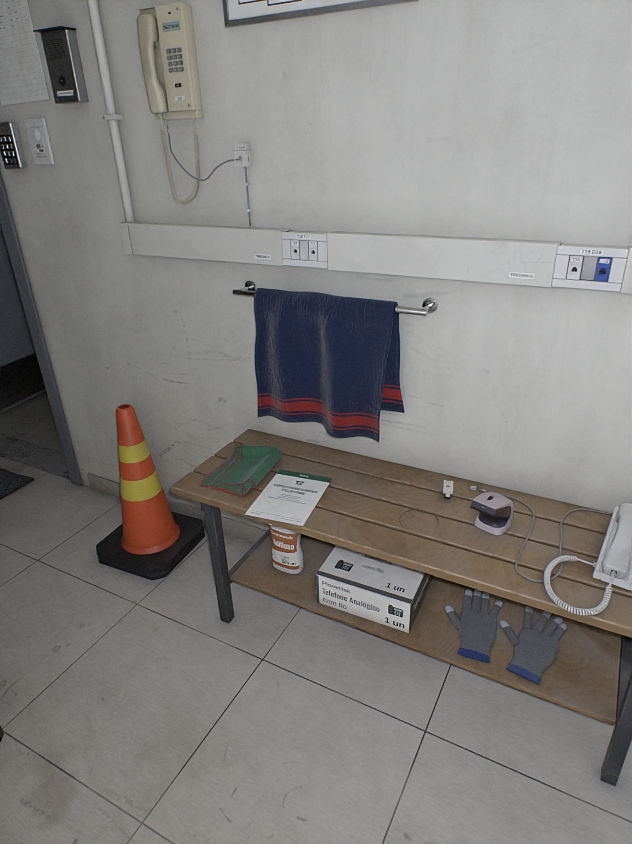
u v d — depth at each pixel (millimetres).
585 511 1296
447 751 1263
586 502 1313
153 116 1431
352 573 1429
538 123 1049
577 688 1223
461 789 1189
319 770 1234
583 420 1237
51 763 1266
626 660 1298
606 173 1031
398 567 1443
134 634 1591
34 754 1286
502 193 1126
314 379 1454
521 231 1139
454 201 1175
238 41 1250
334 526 1275
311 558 1627
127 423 1694
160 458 1994
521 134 1069
